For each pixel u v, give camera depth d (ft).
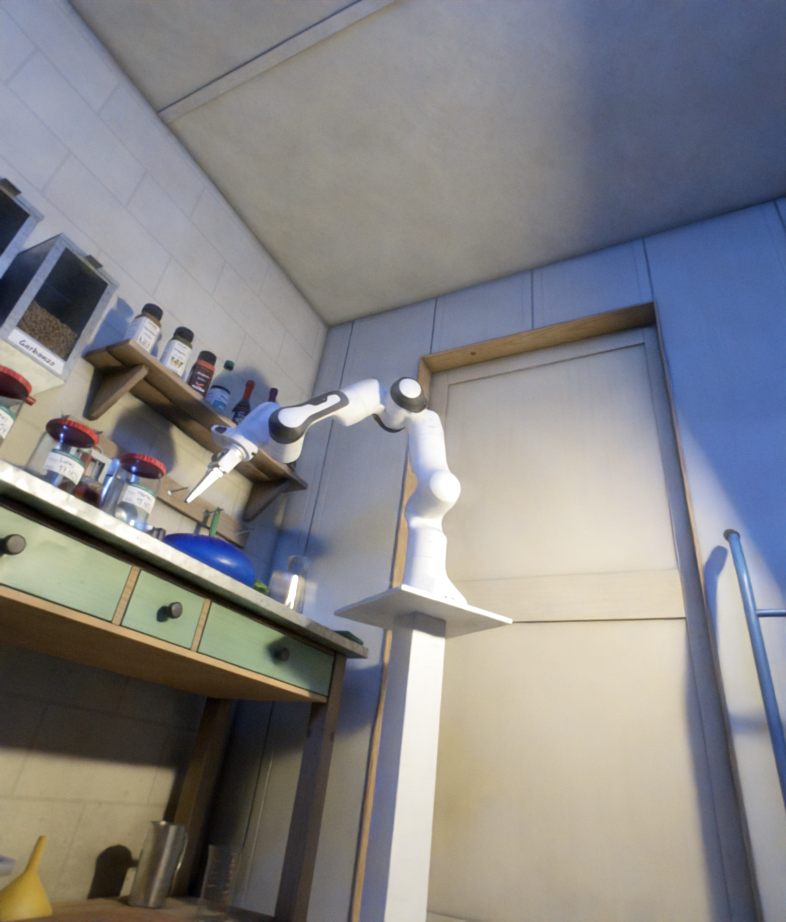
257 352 7.600
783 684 4.328
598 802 4.771
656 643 5.198
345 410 5.328
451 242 7.695
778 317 5.923
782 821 3.939
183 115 6.582
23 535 3.012
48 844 4.405
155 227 6.312
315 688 5.043
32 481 2.934
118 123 6.061
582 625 5.562
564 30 5.493
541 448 6.815
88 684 4.873
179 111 6.520
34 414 4.798
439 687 4.518
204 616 4.038
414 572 4.901
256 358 7.563
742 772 4.167
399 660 4.585
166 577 3.796
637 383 6.700
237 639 4.285
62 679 4.684
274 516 7.417
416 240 7.725
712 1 5.186
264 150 6.846
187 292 6.605
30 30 5.293
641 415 6.461
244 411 6.443
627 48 5.567
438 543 5.062
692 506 5.310
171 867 4.541
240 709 6.313
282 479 6.922
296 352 8.424
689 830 4.425
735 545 4.391
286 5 5.550
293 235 7.859
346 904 4.853
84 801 4.699
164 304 6.264
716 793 4.438
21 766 4.316
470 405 7.654
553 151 6.503
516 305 7.706
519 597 5.945
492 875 4.831
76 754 4.696
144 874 4.439
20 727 4.349
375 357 8.434
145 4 5.665
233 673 4.256
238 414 6.395
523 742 5.255
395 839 3.864
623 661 5.240
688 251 6.894
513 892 4.707
